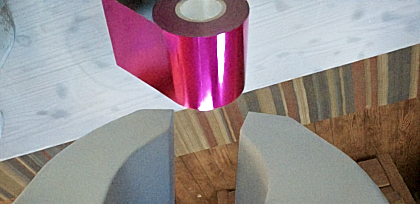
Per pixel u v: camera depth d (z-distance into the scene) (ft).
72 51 0.948
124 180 0.277
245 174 0.336
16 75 0.991
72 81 1.017
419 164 5.994
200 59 0.734
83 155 0.280
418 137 5.496
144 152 0.307
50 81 1.012
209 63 0.743
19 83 1.010
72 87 1.032
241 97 4.669
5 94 1.035
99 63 0.979
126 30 0.838
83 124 1.140
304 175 0.263
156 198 0.347
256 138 0.327
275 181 0.253
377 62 4.404
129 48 0.872
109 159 0.275
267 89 4.599
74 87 1.033
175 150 5.335
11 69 0.976
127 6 0.868
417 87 4.740
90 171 0.258
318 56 1.010
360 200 0.237
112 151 0.288
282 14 0.910
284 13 0.909
